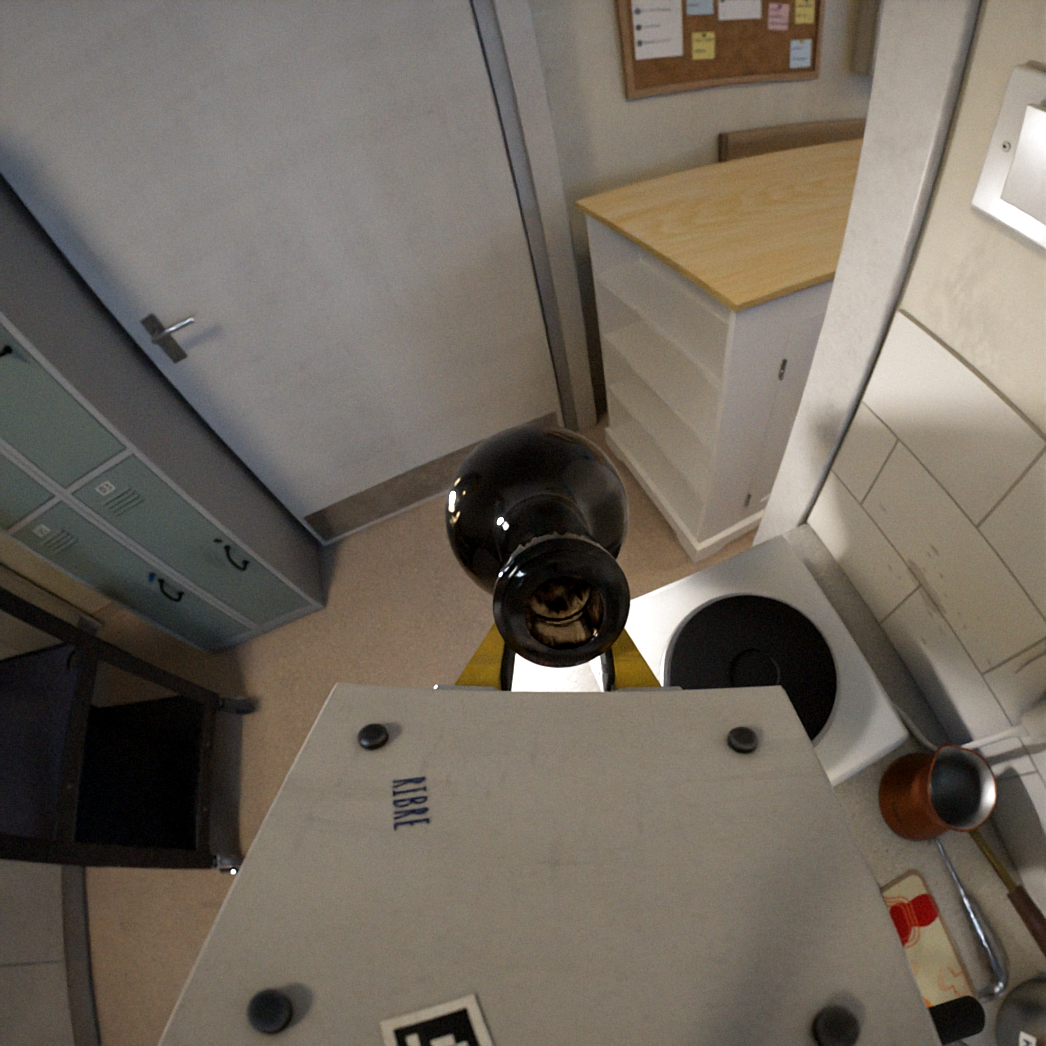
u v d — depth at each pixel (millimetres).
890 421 355
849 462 432
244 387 1230
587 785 82
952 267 239
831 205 887
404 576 1724
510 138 988
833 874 60
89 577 1180
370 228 1021
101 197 718
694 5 844
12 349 660
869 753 352
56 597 1728
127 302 917
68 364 774
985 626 314
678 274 1102
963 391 270
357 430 1493
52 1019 860
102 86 559
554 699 102
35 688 977
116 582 1239
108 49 514
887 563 425
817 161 1032
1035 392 217
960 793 345
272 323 1120
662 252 866
